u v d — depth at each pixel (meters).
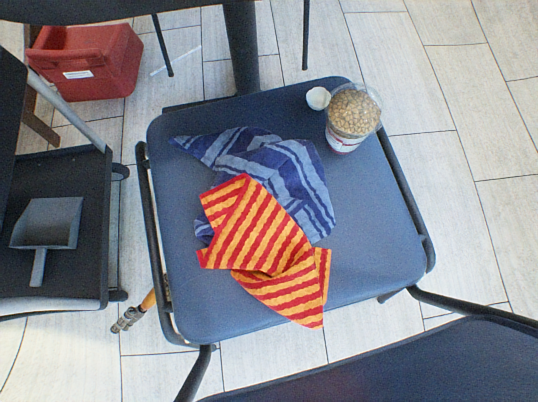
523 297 0.882
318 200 0.485
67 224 0.800
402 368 0.244
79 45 1.067
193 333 0.442
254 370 0.830
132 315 0.670
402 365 0.250
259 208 0.457
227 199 0.460
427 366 0.234
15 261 0.771
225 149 0.508
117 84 1.044
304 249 0.447
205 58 1.158
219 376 0.825
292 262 0.453
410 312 0.874
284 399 0.249
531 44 1.182
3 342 0.851
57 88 1.041
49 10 0.266
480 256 0.922
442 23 1.225
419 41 1.189
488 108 1.092
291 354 0.843
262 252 0.448
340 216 0.490
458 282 0.899
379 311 0.877
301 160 0.478
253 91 0.949
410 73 1.136
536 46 1.177
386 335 0.856
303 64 1.115
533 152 1.035
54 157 0.866
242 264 0.442
